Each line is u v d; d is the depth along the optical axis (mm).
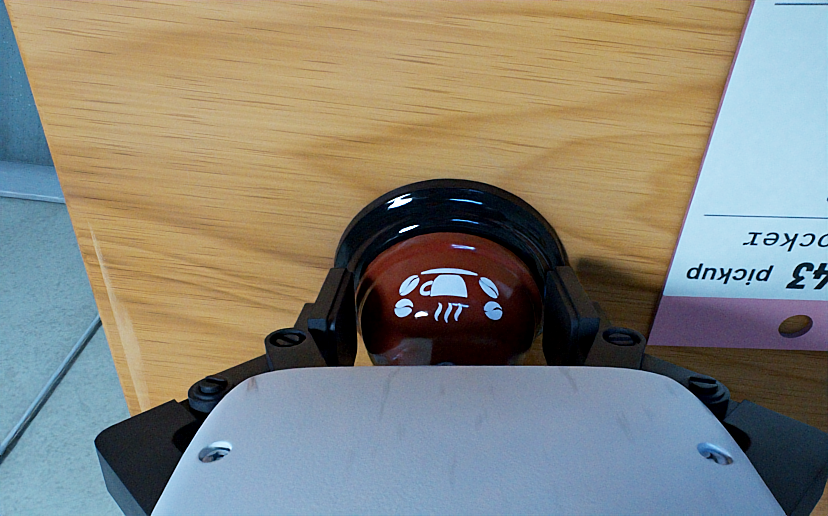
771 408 250
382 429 100
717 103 173
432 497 83
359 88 176
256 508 84
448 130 183
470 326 173
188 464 96
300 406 109
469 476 87
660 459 93
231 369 148
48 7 167
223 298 229
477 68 171
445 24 164
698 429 102
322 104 180
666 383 117
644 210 196
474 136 183
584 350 154
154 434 127
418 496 84
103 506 571
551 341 184
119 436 127
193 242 214
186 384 261
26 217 934
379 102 178
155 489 112
